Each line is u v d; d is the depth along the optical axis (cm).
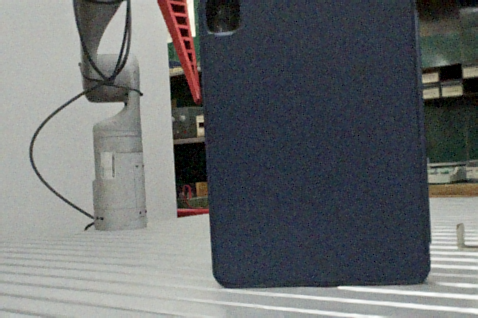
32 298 60.3
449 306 46.6
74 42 236.8
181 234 110.6
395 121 55.3
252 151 57.7
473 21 275.8
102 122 126.2
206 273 67.6
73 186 233.6
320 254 56.6
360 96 55.8
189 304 52.4
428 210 54.9
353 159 56.0
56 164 228.5
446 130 284.3
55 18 230.9
